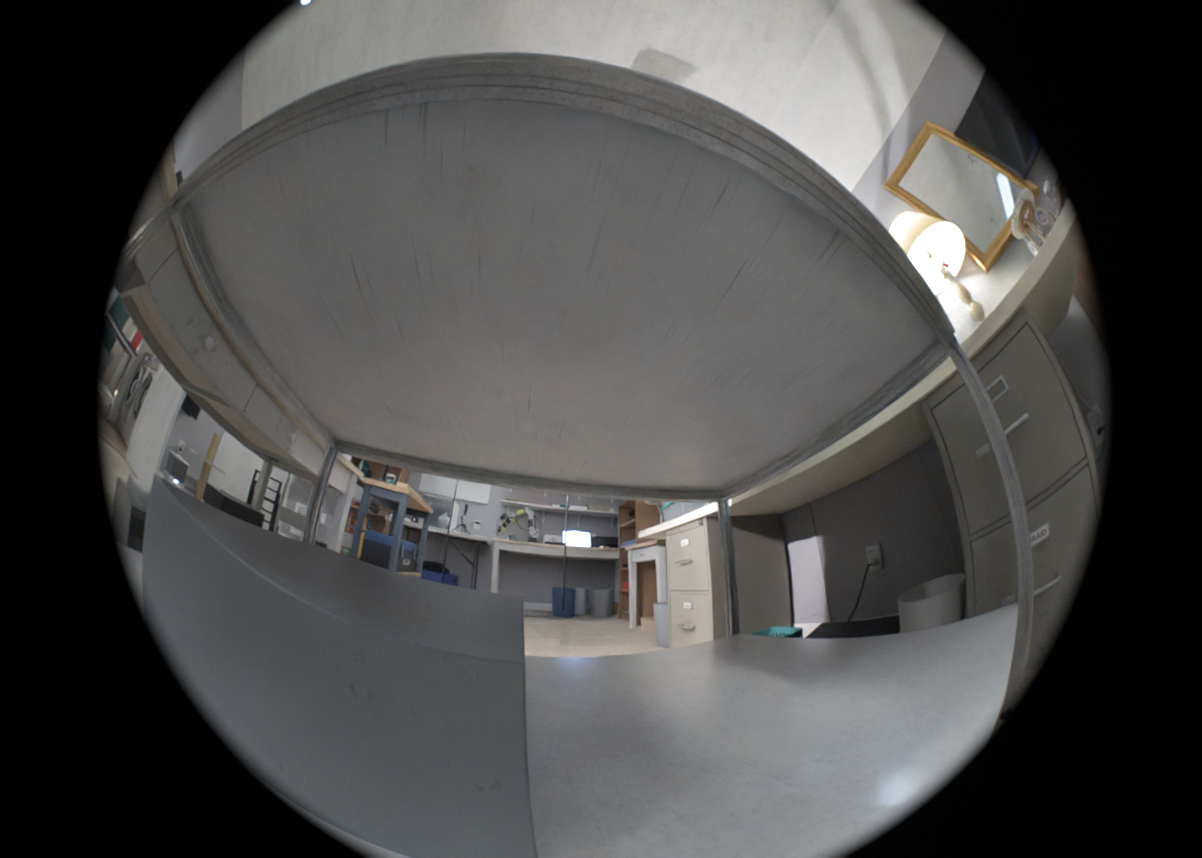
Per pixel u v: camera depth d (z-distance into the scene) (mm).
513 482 788
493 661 91
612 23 588
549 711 268
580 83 112
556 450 644
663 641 1287
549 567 3024
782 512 1300
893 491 751
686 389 446
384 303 288
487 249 248
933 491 570
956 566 372
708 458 685
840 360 368
